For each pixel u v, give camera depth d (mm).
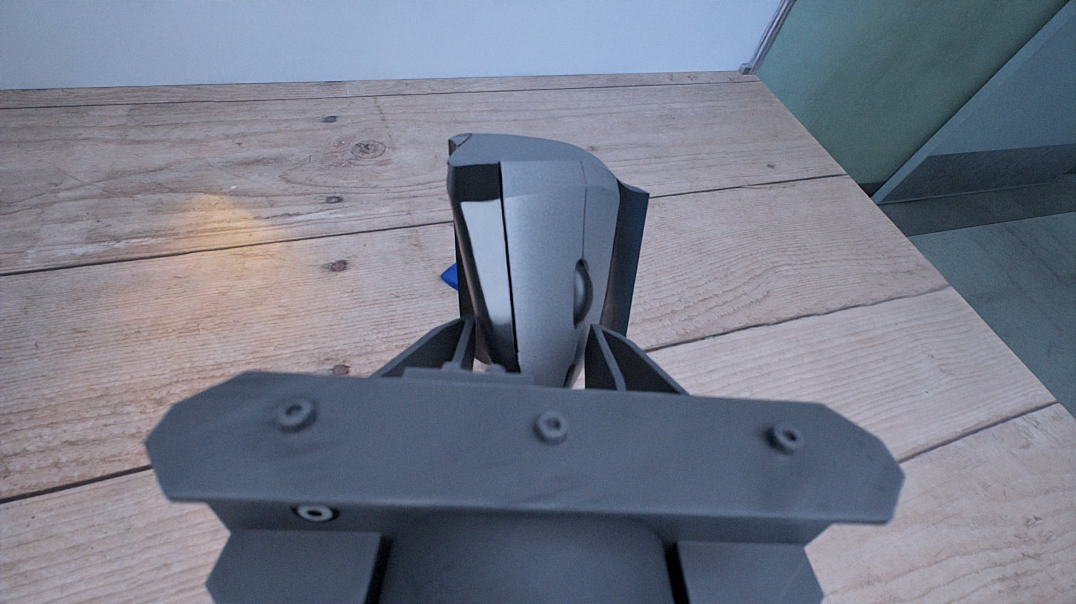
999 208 2261
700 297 624
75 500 392
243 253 557
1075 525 514
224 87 728
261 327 506
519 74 870
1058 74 1647
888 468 69
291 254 567
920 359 619
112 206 568
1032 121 1868
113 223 554
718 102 926
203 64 701
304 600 74
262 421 64
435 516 77
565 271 126
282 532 82
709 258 670
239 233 573
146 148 631
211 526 395
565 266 126
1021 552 487
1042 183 2416
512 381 79
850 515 62
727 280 650
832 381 577
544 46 838
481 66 834
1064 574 481
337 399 68
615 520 77
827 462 69
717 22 901
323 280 552
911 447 540
